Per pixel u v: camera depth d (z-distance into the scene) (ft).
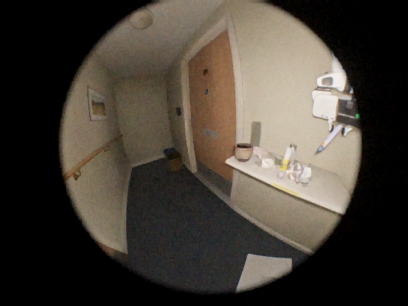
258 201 1.938
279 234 1.286
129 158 5.504
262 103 1.401
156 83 5.558
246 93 1.593
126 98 4.349
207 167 4.375
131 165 5.660
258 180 1.866
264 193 1.759
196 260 1.096
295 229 0.939
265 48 0.857
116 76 2.984
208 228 2.203
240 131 1.949
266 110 1.382
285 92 0.987
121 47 1.263
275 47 0.719
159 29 1.327
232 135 2.630
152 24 0.956
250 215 2.262
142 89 4.987
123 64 2.364
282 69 0.850
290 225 1.083
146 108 5.702
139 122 5.606
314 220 0.612
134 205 2.630
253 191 2.041
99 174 1.519
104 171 1.888
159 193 3.696
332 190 0.314
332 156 0.523
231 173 3.071
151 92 5.561
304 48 0.381
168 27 1.370
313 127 0.761
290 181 0.713
